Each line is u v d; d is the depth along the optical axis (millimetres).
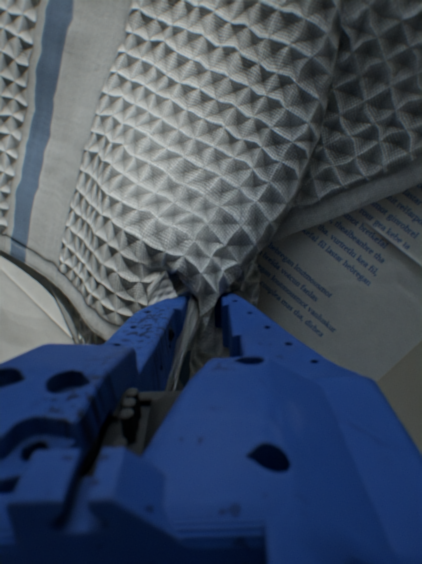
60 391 61
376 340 147
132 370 73
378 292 144
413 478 51
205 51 135
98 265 141
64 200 167
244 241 124
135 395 62
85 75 156
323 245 148
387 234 141
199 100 135
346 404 63
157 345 97
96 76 154
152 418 62
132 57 149
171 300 123
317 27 118
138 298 132
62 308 184
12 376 62
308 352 88
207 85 134
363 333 148
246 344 93
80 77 157
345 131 135
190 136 134
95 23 151
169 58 141
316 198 143
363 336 148
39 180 173
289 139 124
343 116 134
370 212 142
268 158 125
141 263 127
